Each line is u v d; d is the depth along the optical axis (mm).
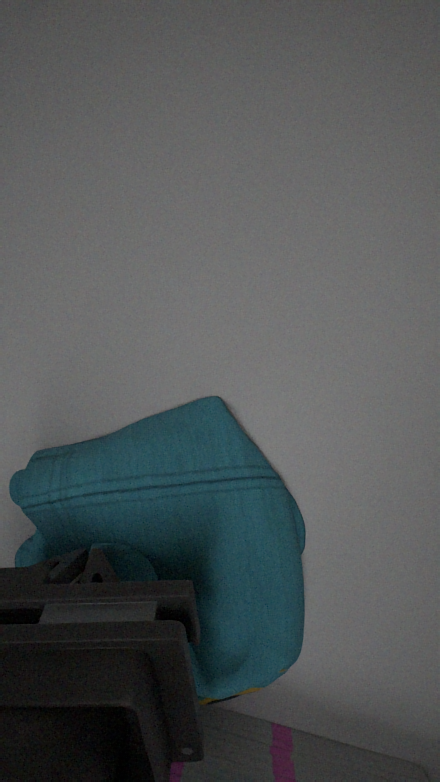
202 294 321
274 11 331
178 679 175
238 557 272
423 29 320
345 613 296
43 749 149
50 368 327
